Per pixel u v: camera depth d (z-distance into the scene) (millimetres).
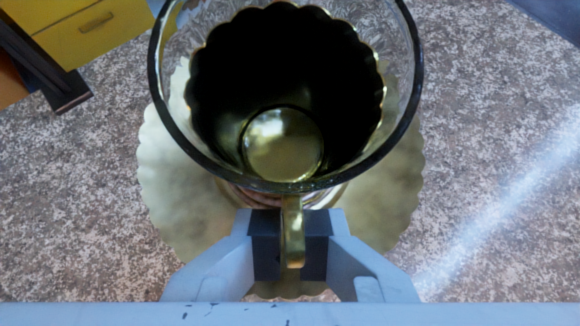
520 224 386
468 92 465
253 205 135
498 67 481
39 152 445
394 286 71
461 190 406
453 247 378
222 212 136
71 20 1334
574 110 448
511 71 477
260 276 96
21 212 411
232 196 139
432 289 360
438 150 429
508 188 405
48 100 465
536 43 497
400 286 71
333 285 93
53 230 400
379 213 134
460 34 509
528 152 424
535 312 56
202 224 132
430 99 462
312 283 125
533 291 356
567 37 1655
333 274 92
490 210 394
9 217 408
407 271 369
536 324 53
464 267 369
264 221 96
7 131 460
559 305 58
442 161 422
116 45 1542
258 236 90
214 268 77
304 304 58
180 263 379
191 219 132
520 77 472
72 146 447
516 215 391
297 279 126
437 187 408
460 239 381
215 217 134
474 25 516
